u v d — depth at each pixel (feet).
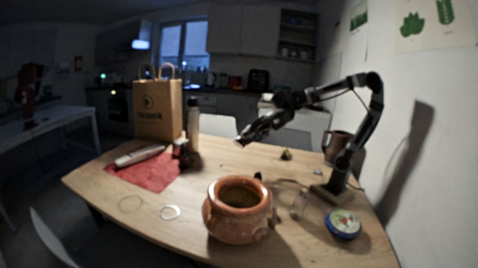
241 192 1.607
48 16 3.573
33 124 2.587
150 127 2.803
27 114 2.328
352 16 2.678
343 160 1.679
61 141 6.516
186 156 2.227
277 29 6.444
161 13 8.035
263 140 3.923
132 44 7.501
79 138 8.083
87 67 8.542
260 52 6.965
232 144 3.156
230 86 7.687
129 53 9.311
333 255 1.100
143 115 2.715
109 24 8.749
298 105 1.958
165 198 1.643
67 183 1.440
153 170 2.085
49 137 5.527
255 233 1.083
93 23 7.524
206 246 1.184
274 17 6.269
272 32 6.539
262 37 6.710
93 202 1.328
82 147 5.771
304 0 6.094
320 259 1.080
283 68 7.911
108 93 8.327
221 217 1.122
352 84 1.473
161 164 2.250
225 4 7.305
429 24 0.709
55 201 3.365
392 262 0.877
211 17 6.789
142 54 9.160
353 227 1.209
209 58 8.497
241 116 7.201
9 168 2.918
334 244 1.209
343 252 1.113
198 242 1.210
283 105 2.136
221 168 2.338
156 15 8.125
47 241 0.649
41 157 5.129
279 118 2.050
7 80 2.634
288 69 7.873
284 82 8.136
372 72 1.276
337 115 3.810
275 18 6.278
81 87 8.520
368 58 2.258
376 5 1.656
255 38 6.788
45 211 2.812
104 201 1.392
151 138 2.934
